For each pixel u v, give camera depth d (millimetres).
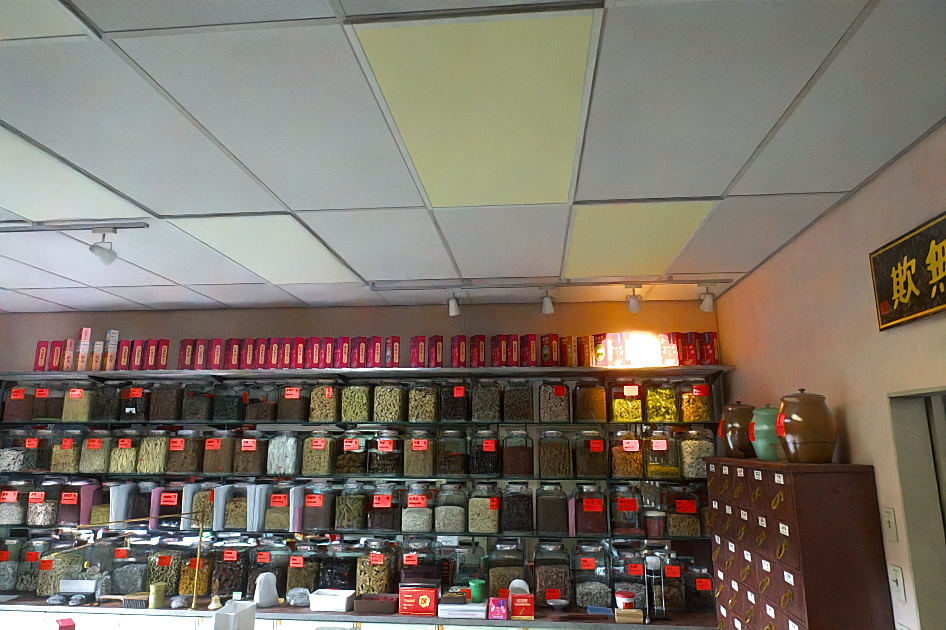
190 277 3835
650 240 3067
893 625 2267
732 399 4073
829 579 2319
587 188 2464
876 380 2358
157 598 3829
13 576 4275
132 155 2189
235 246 3181
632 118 1928
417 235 3036
